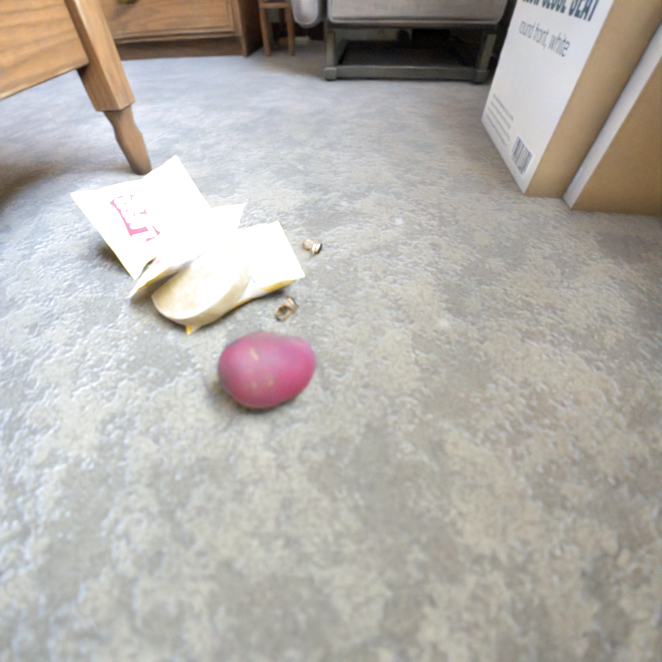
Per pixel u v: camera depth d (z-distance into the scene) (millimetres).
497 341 347
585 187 485
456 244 459
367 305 385
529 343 344
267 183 590
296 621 203
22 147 771
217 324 370
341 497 252
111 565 223
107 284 420
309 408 301
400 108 858
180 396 311
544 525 235
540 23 516
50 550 228
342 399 306
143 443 282
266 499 251
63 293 411
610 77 403
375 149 680
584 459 265
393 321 368
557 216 503
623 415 289
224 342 353
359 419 293
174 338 358
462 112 832
